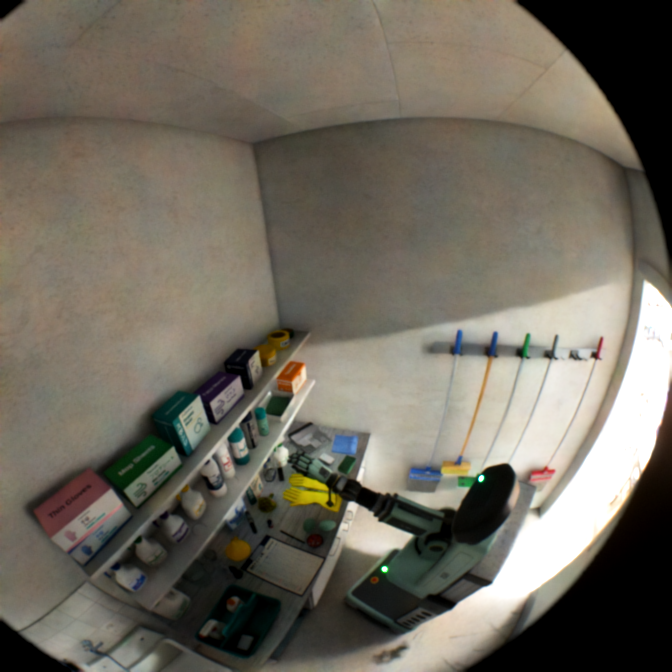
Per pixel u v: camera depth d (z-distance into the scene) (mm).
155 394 869
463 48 306
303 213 1347
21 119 368
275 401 1482
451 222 1045
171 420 750
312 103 814
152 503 627
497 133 765
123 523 546
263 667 684
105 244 682
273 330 1603
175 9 234
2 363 437
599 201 545
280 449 1500
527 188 795
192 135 925
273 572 907
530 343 1022
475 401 1272
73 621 333
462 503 443
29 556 357
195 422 837
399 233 1178
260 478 1464
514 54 215
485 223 967
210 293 1105
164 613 599
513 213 879
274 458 1599
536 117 521
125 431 755
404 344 1365
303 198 1316
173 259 919
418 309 1267
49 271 543
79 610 392
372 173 1123
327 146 1158
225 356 1211
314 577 857
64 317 589
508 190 852
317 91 706
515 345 1070
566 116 351
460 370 1263
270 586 840
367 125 1036
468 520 376
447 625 665
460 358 1243
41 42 156
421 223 1113
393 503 806
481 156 856
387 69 520
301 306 1556
